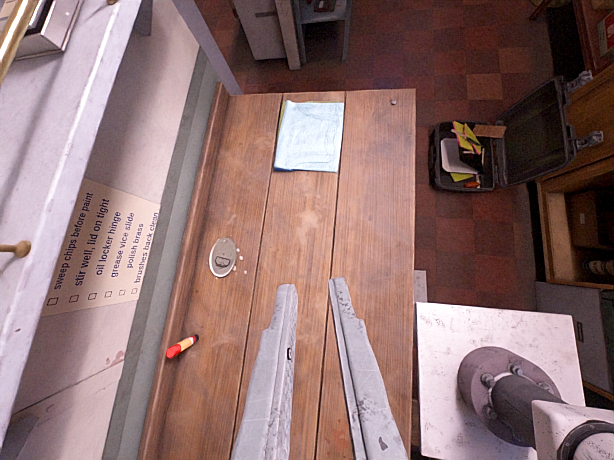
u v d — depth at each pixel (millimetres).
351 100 558
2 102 184
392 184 495
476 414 395
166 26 411
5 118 178
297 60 1602
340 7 1334
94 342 330
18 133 171
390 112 532
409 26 1582
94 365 332
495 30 1456
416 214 1303
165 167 441
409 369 416
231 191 566
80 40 182
